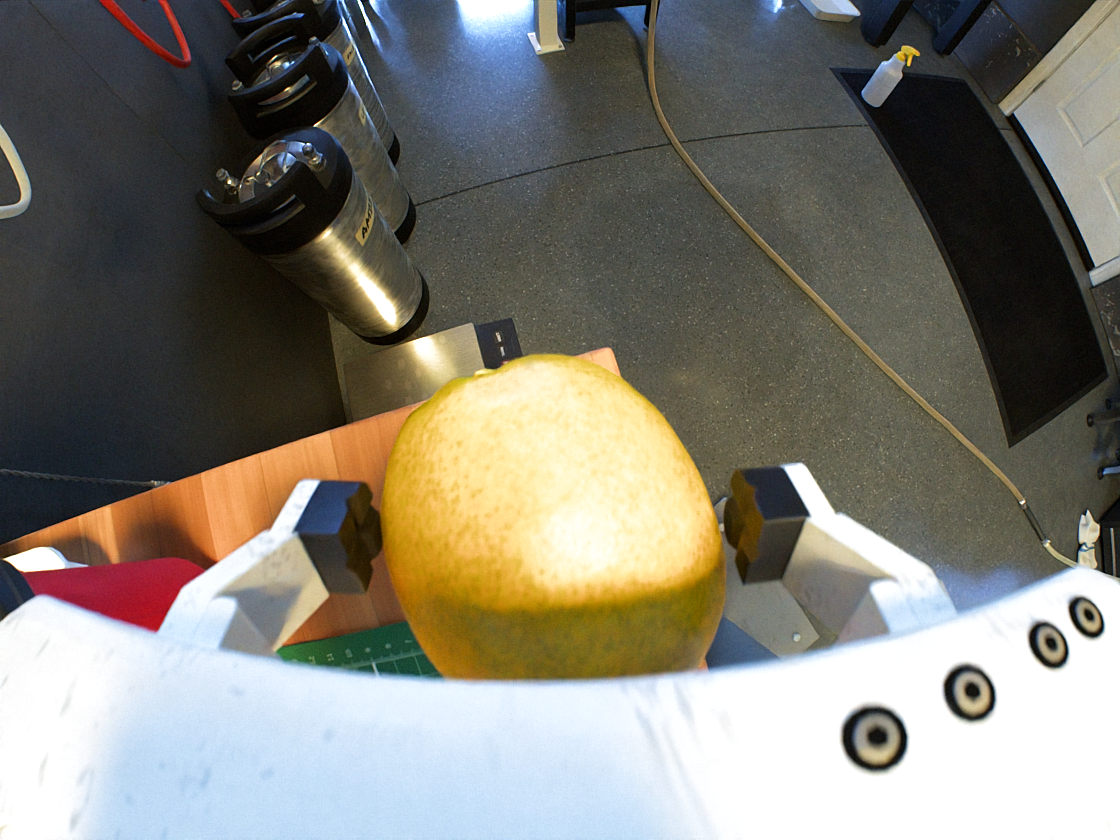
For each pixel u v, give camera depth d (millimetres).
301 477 197
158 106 498
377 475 197
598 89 1279
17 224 251
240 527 192
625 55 1309
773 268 1174
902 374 1125
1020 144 1308
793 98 1286
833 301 1160
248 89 559
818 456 1091
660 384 1122
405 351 1081
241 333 717
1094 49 700
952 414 1106
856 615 63
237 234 572
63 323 324
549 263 1175
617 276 1169
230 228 570
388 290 919
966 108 1316
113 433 382
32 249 276
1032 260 1193
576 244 1184
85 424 341
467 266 1175
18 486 237
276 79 559
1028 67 1054
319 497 85
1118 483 1051
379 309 947
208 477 196
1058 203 1253
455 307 1157
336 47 774
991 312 1153
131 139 439
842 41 1358
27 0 170
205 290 623
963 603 1012
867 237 1196
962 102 1321
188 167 593
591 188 1213
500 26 1340
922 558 1040
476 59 1309
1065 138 1074
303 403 903
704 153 1237
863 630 60
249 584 68
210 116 664
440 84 1290
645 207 1203
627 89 1280
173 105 540
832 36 1361
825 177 1230
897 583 60
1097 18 593
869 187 1228
